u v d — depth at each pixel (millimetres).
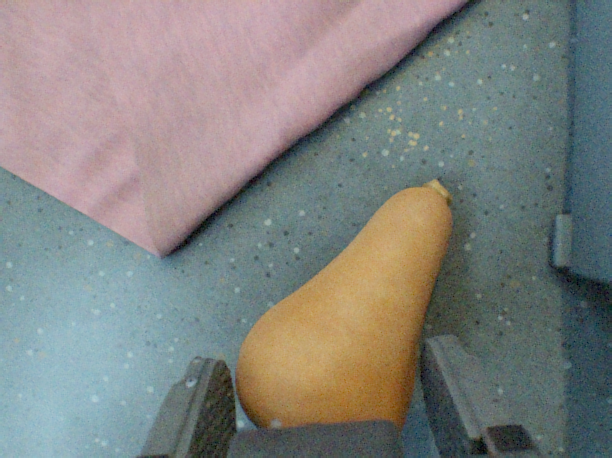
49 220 207
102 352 206
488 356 191
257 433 77
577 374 188
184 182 192
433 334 193
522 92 188
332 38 189
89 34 202
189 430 117
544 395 189
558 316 188
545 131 188
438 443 142
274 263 198
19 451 211
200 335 202
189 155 195
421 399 194
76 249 206
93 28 201
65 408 208
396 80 193
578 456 188
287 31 193
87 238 206
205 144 194
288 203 198
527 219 189
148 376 204
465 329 192
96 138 204
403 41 183
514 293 190
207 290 201
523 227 189
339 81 185
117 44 200
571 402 188
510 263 190
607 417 187
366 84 188
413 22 182
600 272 157
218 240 201
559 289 188
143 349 204
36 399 209
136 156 201
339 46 188
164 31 198
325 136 196
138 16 199
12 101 207
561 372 189
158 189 194
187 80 198
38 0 204
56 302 208
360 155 195
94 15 201
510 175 189
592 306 187
